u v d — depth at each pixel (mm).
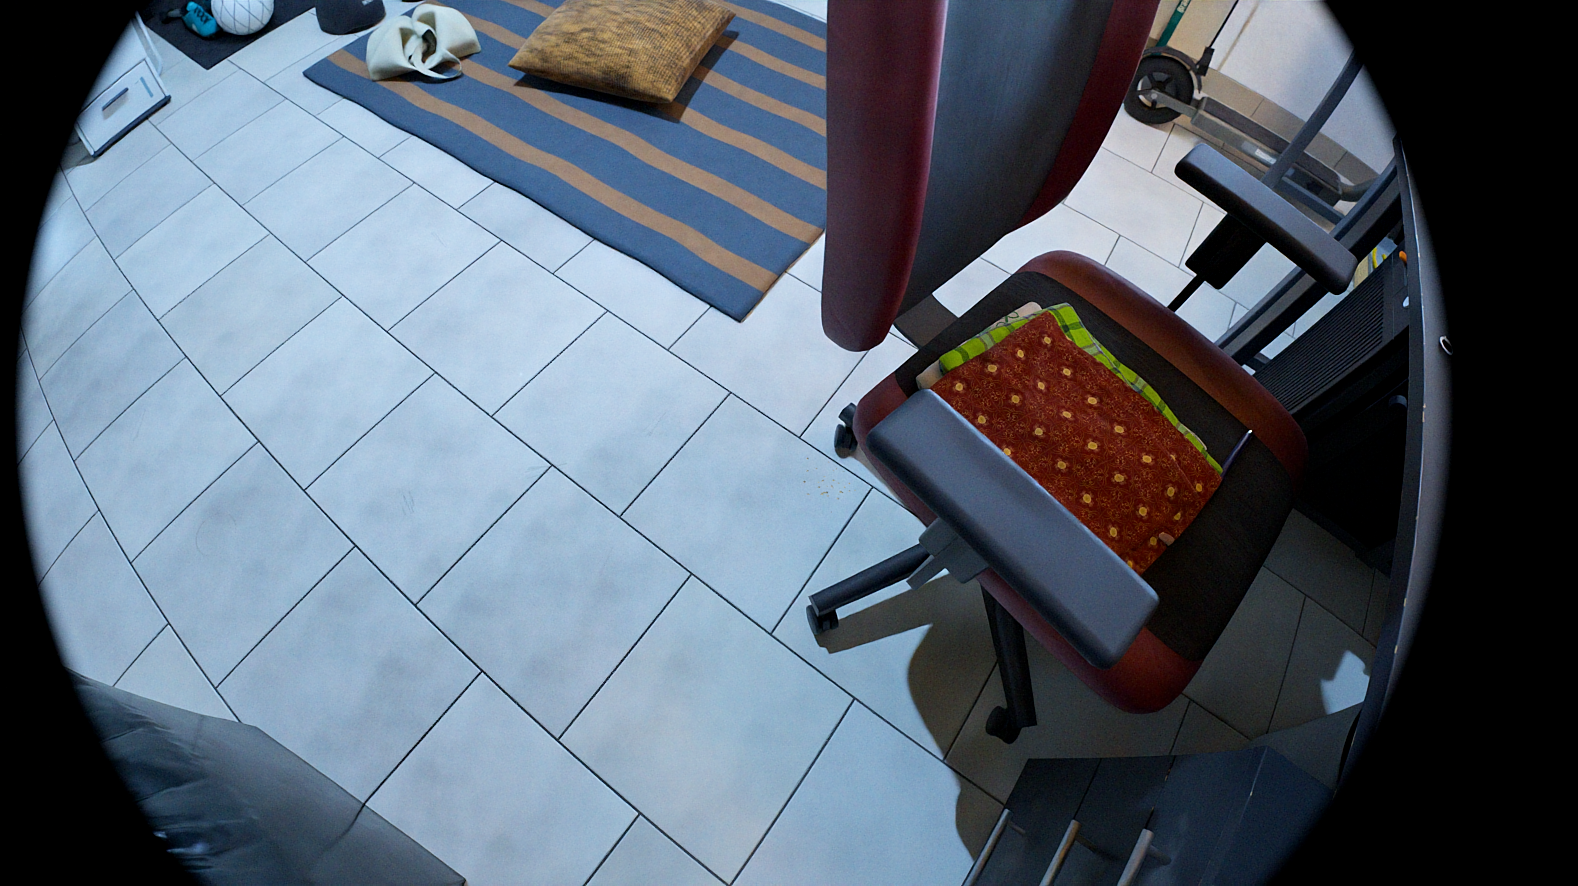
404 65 1707
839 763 955
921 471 479
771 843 895
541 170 1569
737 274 1421
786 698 1001
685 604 1069
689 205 1532
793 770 948
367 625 1023
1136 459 651
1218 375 750
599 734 962
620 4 1694
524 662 1010
